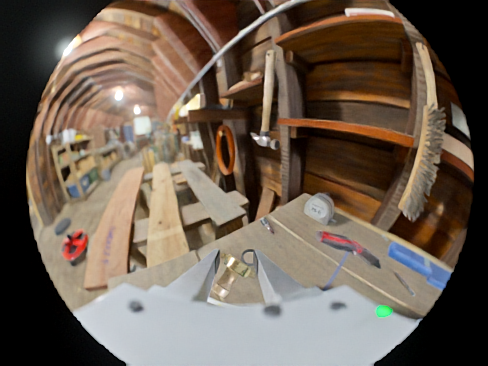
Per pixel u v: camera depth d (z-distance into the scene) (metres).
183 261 0.209
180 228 0.433
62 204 1.067
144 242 0.385
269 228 0.293
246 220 1.494
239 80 0.645
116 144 3.503
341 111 0.366
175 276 0.178
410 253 0.139
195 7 0.308
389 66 0.172
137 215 0.863
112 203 0.511
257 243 0.262
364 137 0.338
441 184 0.141
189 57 0.703
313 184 0.597
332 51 0.245
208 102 0.945
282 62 0.326
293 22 0.272
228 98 0.620
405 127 0.215
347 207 0.481
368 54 0.190
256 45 0.492
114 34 0.456
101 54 0.633
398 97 0.197
